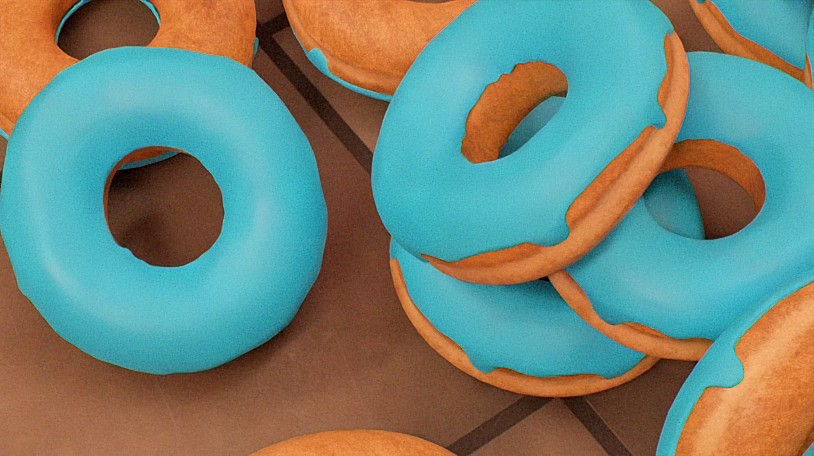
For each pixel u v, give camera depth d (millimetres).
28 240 560
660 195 577
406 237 536
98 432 577
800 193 537
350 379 586
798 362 484
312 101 639
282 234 563
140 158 611
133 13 659
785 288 499
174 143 571
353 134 632
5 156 629
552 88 555
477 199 511
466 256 518
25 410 581
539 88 556
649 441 574
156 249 610
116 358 564
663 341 532
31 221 560
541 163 503
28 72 602
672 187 580
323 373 587
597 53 514
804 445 537
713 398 488
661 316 522
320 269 574
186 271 567
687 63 521
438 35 564
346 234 613
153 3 640
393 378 586
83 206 565
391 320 596
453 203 517
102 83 566
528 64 548
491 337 558
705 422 489
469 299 561
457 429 577
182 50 573
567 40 528
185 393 584
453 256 521
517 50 545
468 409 580
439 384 585
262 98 568
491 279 527
